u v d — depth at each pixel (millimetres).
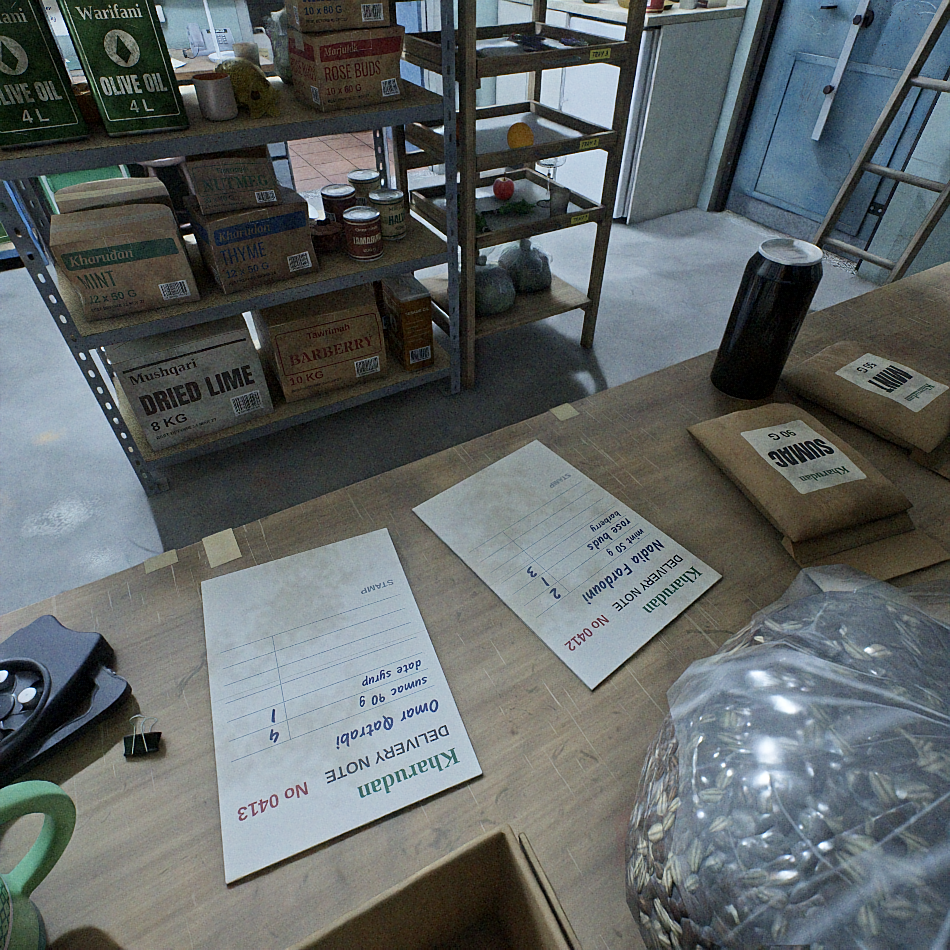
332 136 4471
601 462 567
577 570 472
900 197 2531
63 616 445
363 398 1936
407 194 2087
